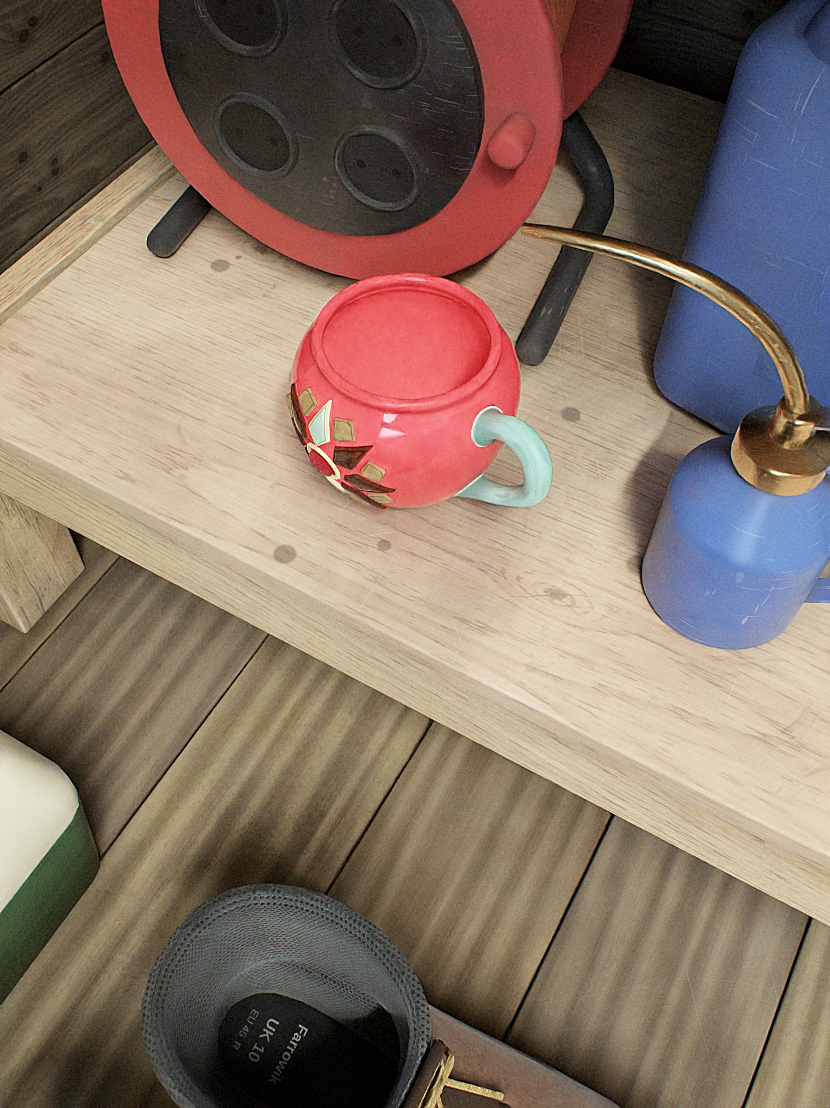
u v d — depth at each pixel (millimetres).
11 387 582
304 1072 569
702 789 457
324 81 486
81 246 679
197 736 728
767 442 421
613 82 767
